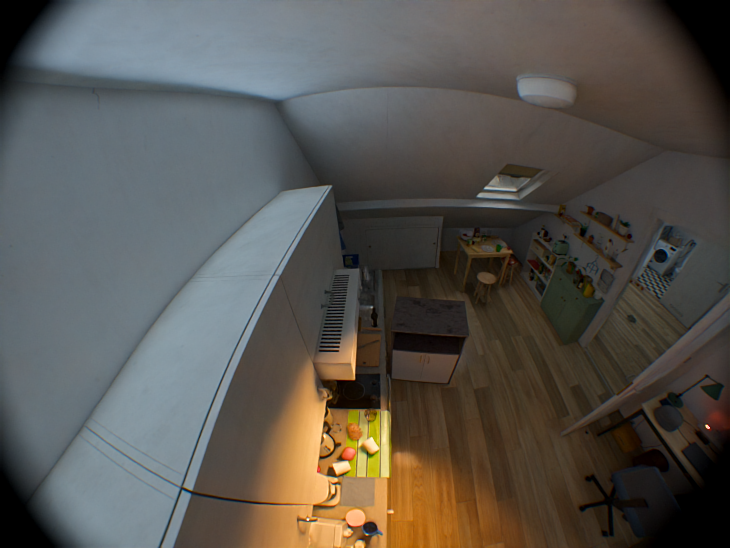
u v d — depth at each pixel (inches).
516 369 88.53
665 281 104.56
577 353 84.28
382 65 25.06
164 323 16.87
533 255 136.73
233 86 22.89
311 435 25.92
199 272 24.26
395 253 160.22
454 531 39.11
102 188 10.70
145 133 14.07
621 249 61.24
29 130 4.49
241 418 12.55
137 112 12.33
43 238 6.38
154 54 8.08
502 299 129.72
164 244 19.16
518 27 9.26
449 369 82.36
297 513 15.93
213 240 28.37
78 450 5.72
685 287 67.88
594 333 78.91
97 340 10.17
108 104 9.17
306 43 15.07
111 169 11.24
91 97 7.59
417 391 89.95
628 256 57.34
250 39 11.58
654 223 42.73
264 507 11.23
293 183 61.46
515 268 154.76
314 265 35.10
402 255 160.85
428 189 101.45
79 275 9.15
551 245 111.19
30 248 5.61
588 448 46.04
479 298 133.49
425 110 49.17
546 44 10.33
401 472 61.19
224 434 10.32
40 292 6.18
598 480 35.37
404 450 68.58
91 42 4.28
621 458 36.95
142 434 8.00
